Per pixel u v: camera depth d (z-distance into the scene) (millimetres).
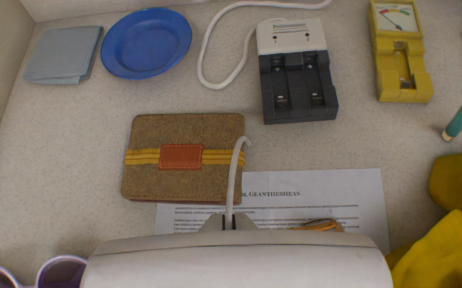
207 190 343
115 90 432
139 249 76
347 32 427
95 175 386
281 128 382
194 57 438
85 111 425
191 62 435
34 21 508
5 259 356
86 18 496
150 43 451
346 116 379
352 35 424
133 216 361
